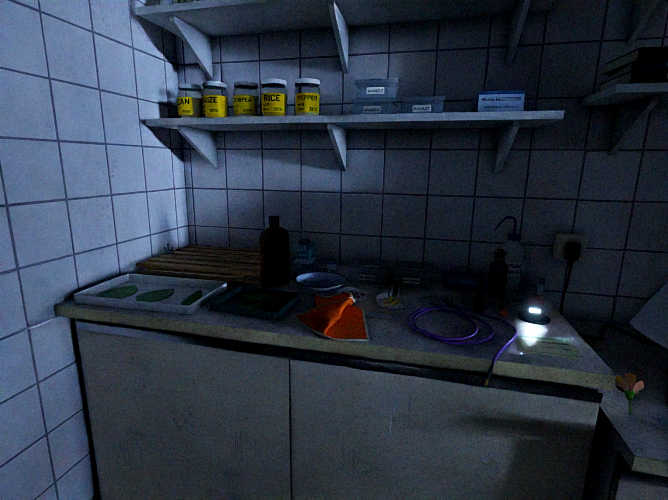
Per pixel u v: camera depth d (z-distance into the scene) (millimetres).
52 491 1015
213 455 995
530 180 1187
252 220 1452
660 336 886
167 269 1213
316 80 1162
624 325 1184
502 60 1139
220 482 1008
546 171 1171
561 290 1233
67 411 1044
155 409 1011
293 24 1208
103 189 1114
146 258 1306
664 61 896
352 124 1116
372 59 1228
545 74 1119
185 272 1194
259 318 909
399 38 1195
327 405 877
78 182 1032
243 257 1304
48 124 941
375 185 1309
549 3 1030
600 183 1143
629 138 1101
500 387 764
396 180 1288
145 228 1291
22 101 877
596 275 1198
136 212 1246
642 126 1088
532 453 780
